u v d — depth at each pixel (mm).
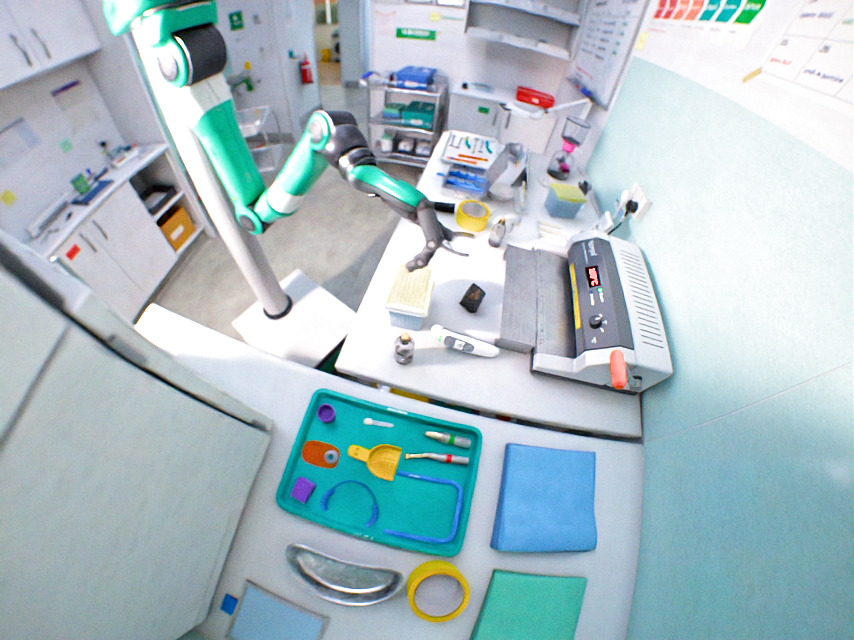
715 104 358
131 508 165
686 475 337
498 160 916
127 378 172
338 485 444
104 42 696
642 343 471
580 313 571
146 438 194
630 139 769
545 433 516
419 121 2037
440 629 302
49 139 783
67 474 107
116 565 132
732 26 255
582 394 563
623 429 513
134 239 1293
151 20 228
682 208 509
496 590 329
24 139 647
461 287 713
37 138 713
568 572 352
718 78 334
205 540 280
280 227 2092
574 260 663
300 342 1232
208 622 258
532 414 537
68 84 750
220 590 300
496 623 295
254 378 548
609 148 934
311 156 445
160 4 218
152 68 375
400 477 460
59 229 830
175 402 234
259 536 375
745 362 287
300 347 1218
